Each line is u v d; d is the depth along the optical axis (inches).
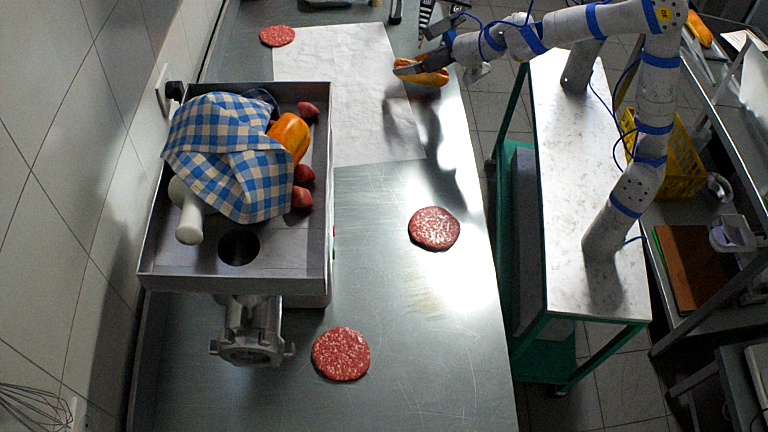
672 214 80.09
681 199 82.15
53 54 21.98
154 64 37.22
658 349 70.93
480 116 103.52
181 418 32.83
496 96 107.60
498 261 74.17
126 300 32.33
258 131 24.95
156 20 36.73
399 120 51.32
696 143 91.42
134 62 33.15
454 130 51.01
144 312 33.40
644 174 40.47
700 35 65.81
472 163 48.56
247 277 22.73
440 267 41.68
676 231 76.51
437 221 43.77
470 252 42.69
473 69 45.20
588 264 50.08
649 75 35.52
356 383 35.56
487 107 105.30
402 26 61.25
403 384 35.71
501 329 38.65
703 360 73.27
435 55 45.53
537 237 71.46
